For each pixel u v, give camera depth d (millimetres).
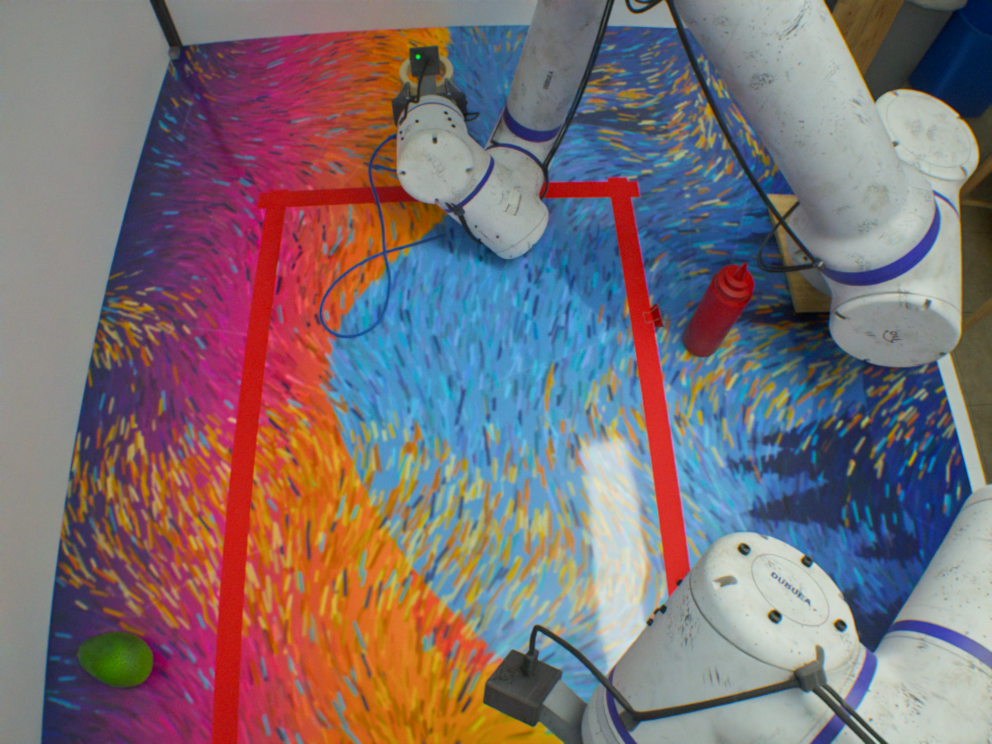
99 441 930
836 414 964
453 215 959
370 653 824
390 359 991
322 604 848
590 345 1004
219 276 1046
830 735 318
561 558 878
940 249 705
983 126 2298
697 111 1204
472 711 798
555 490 915
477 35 1278
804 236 771
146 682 797
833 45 558
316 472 920
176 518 888
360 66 1239
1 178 756
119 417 946
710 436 949
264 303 1026
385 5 1232
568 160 1148
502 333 1010
